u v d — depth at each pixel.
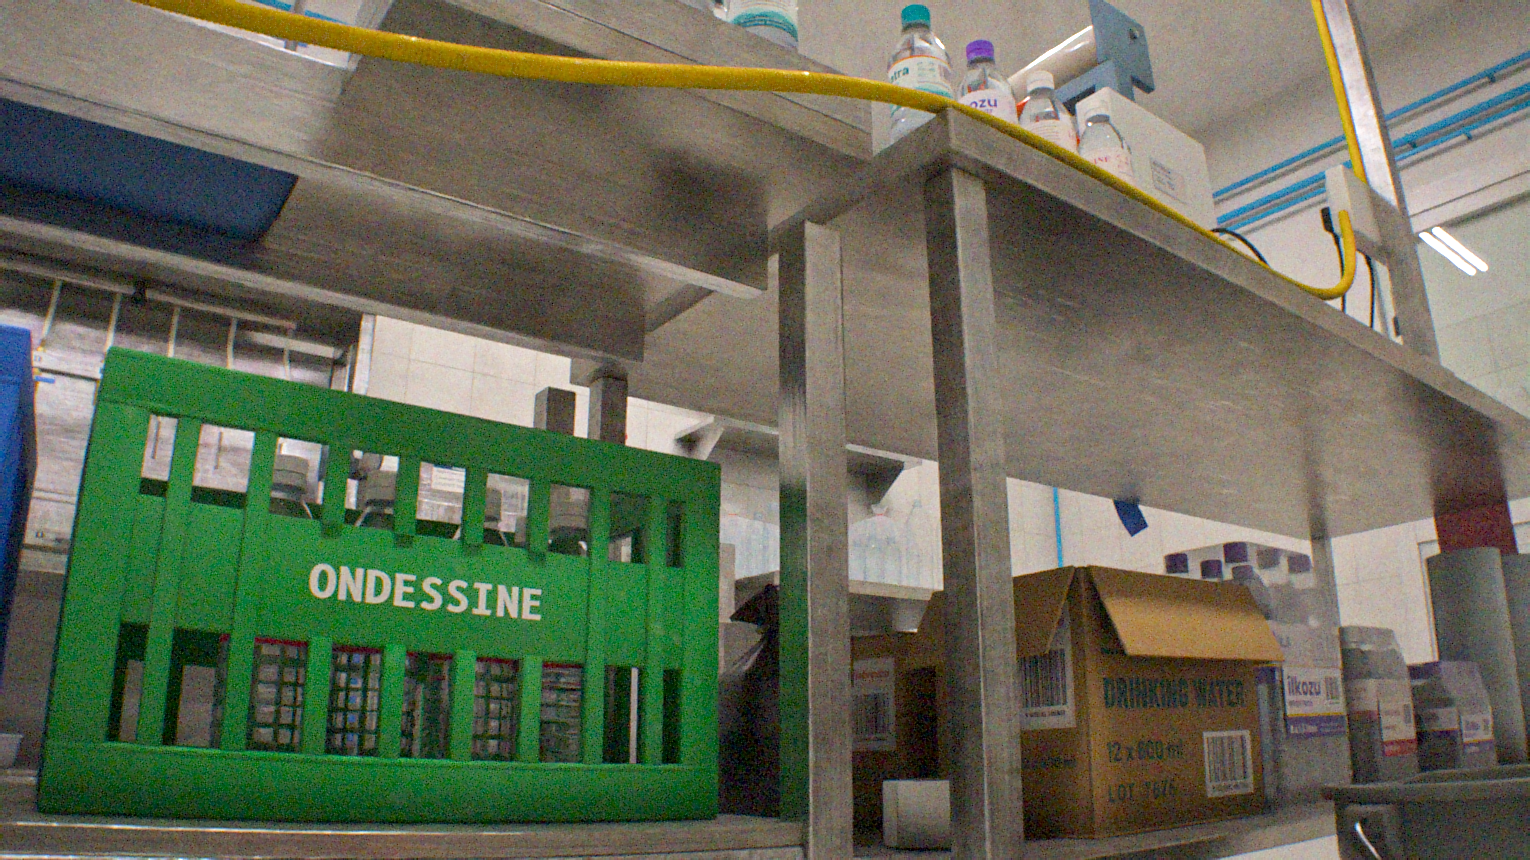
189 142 0.712
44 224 0.819
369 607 0.650
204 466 2.700
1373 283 1.567
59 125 0.729
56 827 0.458
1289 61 3.955
